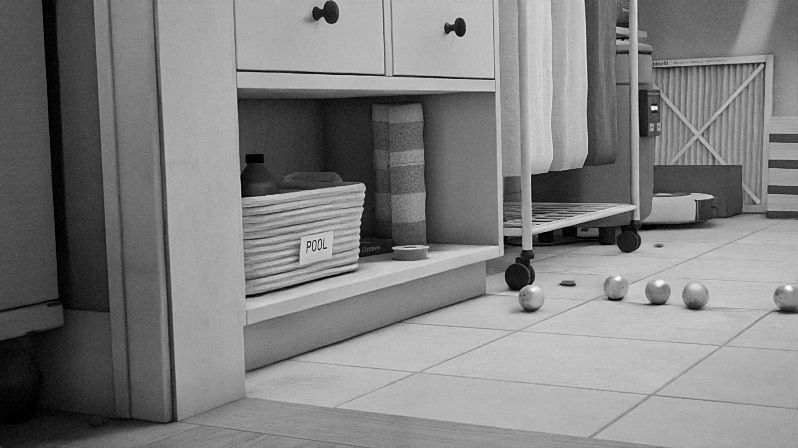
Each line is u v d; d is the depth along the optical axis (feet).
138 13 3.981
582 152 7.925
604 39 8.270
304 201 5.267
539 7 7.228
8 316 4.003
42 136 4.153
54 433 4.013
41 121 4.148
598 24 8.095
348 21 5.327
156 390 4.099
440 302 6.397
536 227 7.141
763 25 11.720
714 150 11.888
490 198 6.770
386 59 5.626
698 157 11.987
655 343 5.259
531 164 7.217
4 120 4.004
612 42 8.424
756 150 11.712
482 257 6.582
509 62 7.040
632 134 8.609
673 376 4.594
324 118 7.303
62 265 4.337
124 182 4.085
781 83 11.683
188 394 4.165
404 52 5.775
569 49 7.712
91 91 4.182
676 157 12.081
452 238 6.921
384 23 5.606
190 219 4.157
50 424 4.137
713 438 3.708
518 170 7.121
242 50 4.655
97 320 4.235
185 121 4.124
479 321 5.958
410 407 4.223
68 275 4.326
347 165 7.248
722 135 11.866
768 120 11.627
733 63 11.833
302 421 4.071
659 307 6.223
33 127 4.116
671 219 10.211
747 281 7.084
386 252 6.556
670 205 10.194
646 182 9.289
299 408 4.257
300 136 7.097
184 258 4.133
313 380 4.715
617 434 3.787
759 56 11.702
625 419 3.969
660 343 5.256
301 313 5.245
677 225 10.663
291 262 5.236
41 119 4.147
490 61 6.624
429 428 3.929
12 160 4.038
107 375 4.199
